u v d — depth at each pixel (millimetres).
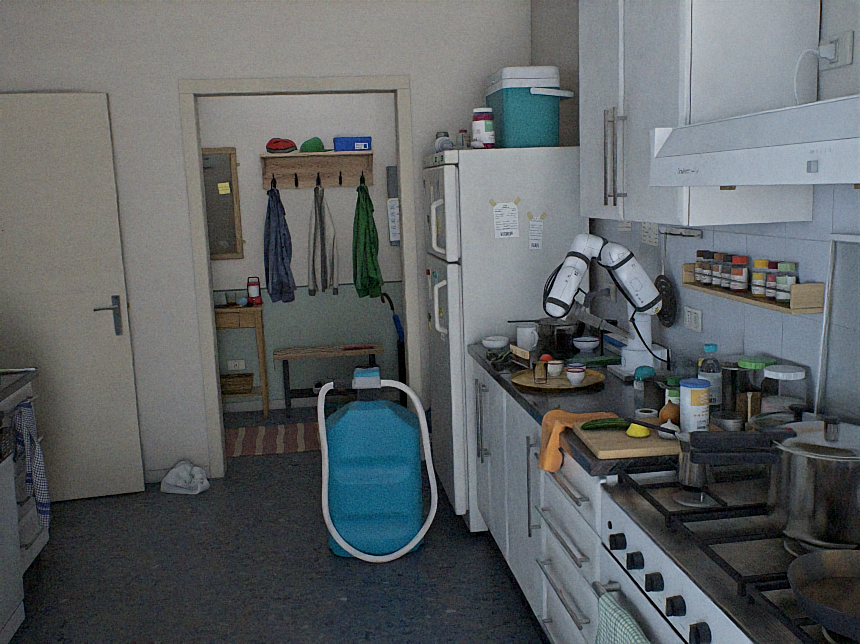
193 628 3059
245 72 4386
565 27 3975
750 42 2003
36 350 4257
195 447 4658
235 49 4361
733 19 1988
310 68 4429
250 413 6042
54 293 4237
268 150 5706
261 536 3860
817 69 2038
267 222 5813
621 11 2356
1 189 4106
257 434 5485
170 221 4449
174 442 4637
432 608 3140
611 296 3527
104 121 4175
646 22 2184
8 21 4186
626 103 2351
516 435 2846
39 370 4274
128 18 4264
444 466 3972
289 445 5214
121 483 4461
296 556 3633
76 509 4286
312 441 5284
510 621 3025
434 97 4546
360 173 5948
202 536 3885
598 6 2525
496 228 3539
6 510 2944
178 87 4350
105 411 4385
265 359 6034
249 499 4335
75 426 4359
